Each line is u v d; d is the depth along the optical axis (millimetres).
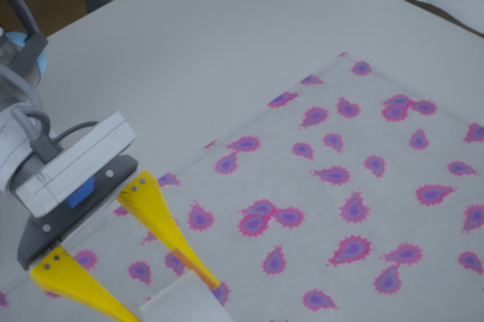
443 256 679
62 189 447
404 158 782
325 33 971
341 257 695
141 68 957
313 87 888
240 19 1018
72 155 457
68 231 505
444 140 796
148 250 727
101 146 470
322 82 893
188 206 766
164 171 809
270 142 824
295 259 699
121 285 698
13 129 502
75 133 875
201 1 1066
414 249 690
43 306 687
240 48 965
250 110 870
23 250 478
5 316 681
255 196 766
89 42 1020
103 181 522
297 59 934
